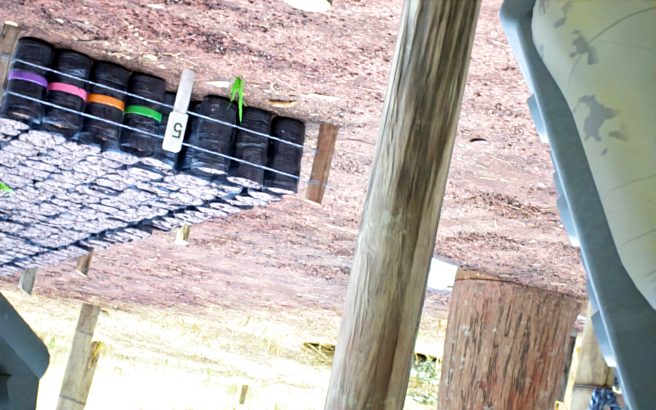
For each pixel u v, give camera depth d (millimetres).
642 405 67
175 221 4353
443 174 1013
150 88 3602
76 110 3508
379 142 1021
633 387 68
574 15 84
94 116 3527
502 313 5300
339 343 996
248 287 6612
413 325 992
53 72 3539
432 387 8361
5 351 103
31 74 3480
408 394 8924
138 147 3541
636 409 67
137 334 9431
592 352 4064
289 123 3742
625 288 72
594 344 4067
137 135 3552
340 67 3267
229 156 3658
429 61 1014
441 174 1012
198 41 3287
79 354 8306
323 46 3154
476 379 5285
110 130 3528
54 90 3512
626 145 77
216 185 3796
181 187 3881
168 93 3728
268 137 3721
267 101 3636
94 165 3826
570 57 83
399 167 1001
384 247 990
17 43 3530
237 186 3774
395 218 993
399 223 993
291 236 5269
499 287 5319
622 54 81
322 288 6244
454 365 5360
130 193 4076
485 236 4633
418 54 1016
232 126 3682
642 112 78
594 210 76
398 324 981
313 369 9382
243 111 3717
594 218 76
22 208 4733
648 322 70
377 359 976
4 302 103
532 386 5266
